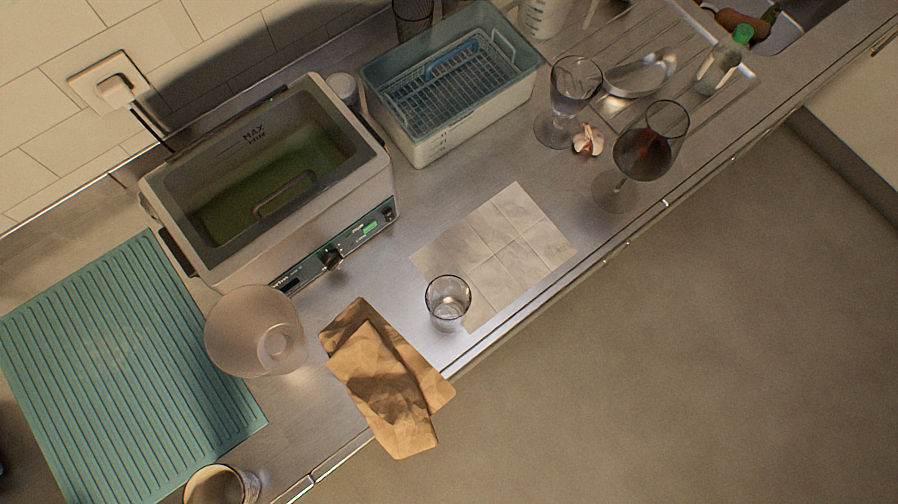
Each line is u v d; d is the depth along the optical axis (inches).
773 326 72.89
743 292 74.32
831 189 79.73
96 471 32.56
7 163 31.18
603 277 74.52
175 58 33.01
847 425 68.96
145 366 34.62
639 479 66.35
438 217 38.52
